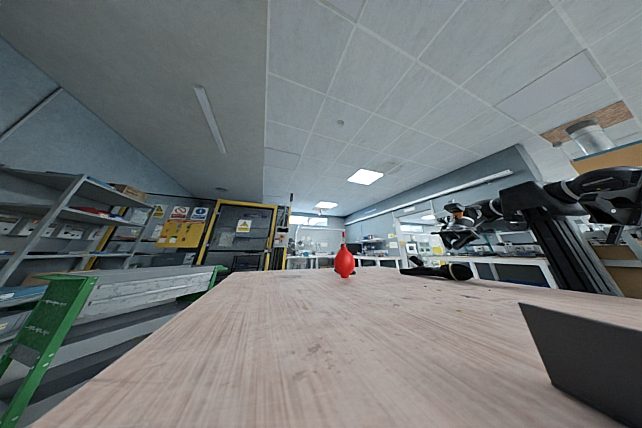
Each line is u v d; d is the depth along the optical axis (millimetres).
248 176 3483
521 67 1420
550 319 86
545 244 512
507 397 78
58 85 1566
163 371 94
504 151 2541
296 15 1108
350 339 129
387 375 91
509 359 105
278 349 116
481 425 65
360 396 78
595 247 1801
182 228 2643
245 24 1150
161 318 1033
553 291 285
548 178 3574
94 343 792
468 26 1162
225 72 1459
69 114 1683
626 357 65
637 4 1057
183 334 136
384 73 1468
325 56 1340
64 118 1651
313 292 276
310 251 6234
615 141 2361
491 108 1826
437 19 1127
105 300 826
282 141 2378
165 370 95
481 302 223
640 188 259
